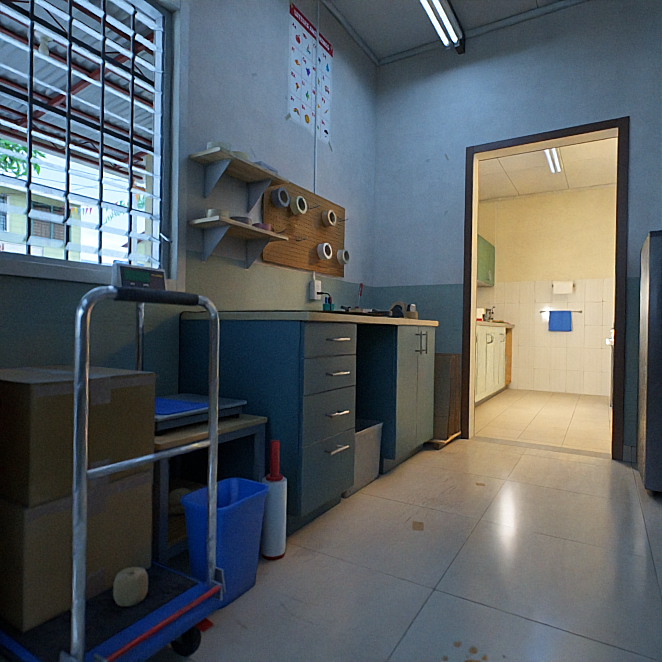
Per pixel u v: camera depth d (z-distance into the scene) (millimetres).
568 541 1720
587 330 5845
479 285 6313
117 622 974
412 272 3541
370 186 3644
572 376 5931
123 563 1129
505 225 6370
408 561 1552
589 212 5841
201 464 1943
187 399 1704
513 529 1817
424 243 3492
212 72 2166
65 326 1592
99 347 1701
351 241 3385
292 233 2704
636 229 2792
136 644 860
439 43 3402
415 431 2693
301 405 1678
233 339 1851
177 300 982
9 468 977
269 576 1445
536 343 6156
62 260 1624
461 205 3347
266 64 2508
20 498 954
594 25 2912
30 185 1554
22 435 952
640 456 2416
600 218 5778
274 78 2570
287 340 1710
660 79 2733
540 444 3199
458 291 3355
